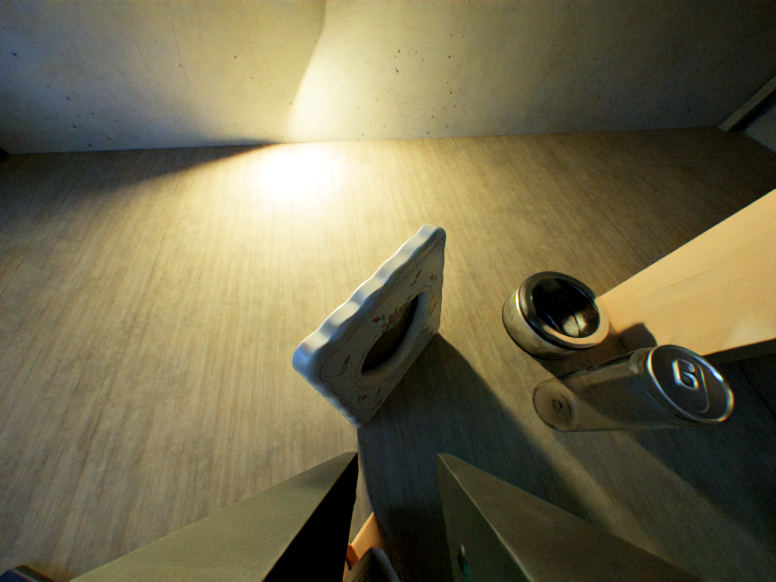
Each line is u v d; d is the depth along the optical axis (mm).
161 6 423
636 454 330
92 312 386
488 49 547
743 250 271
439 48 532
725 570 277
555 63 591
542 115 692
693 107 748
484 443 326
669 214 581
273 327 390
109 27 433
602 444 333
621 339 406
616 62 611
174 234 472
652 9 536
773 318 253
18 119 515
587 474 315
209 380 346
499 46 546
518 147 690
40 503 274
